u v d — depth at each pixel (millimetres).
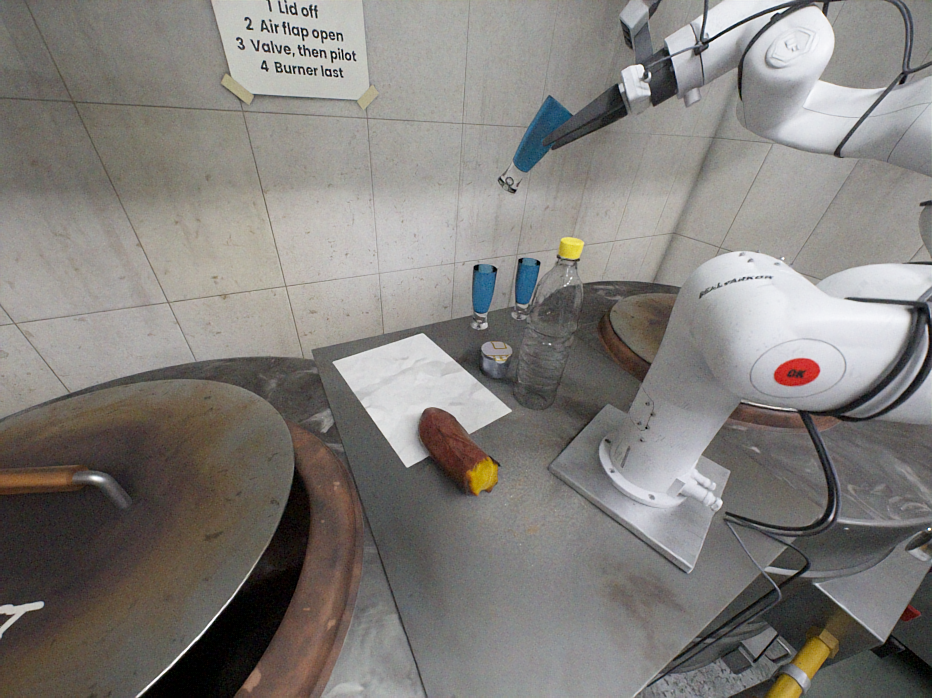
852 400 256
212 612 315
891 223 830
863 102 413
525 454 529
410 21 585
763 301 265
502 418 588
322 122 602
